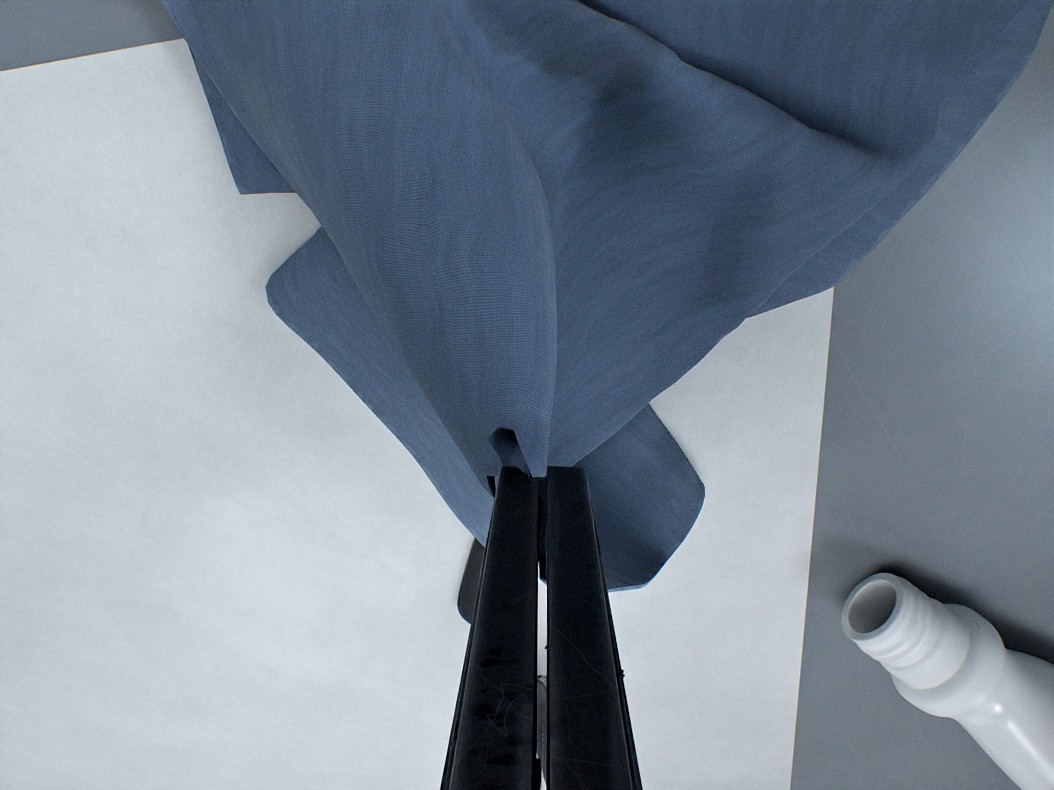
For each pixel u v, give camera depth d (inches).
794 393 7.80
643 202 6.18
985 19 5.01
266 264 6.96
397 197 4.17
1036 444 8.19
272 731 12.13
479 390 3.86
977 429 8.07
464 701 2.13
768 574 9.57
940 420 8.01
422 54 4.34
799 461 8.38
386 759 12.64
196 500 8.89
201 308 7.26
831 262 6.76
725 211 5.94
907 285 7.02
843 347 7.45
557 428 6.83
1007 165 6.31
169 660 10.94
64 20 5.73
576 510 3.39
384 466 8.51
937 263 6.88
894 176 5.72
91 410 8.07
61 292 7.18
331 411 8.03
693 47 5.37
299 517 9.04
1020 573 9.51
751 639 10.43
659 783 13.02
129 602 10.11
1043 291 7.04
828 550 9.29
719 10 5.13
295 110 4.71
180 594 9.99
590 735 1.99
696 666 10.84
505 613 2.57
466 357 3.94
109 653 10.85
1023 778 9.24
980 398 7.82
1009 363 7.54
